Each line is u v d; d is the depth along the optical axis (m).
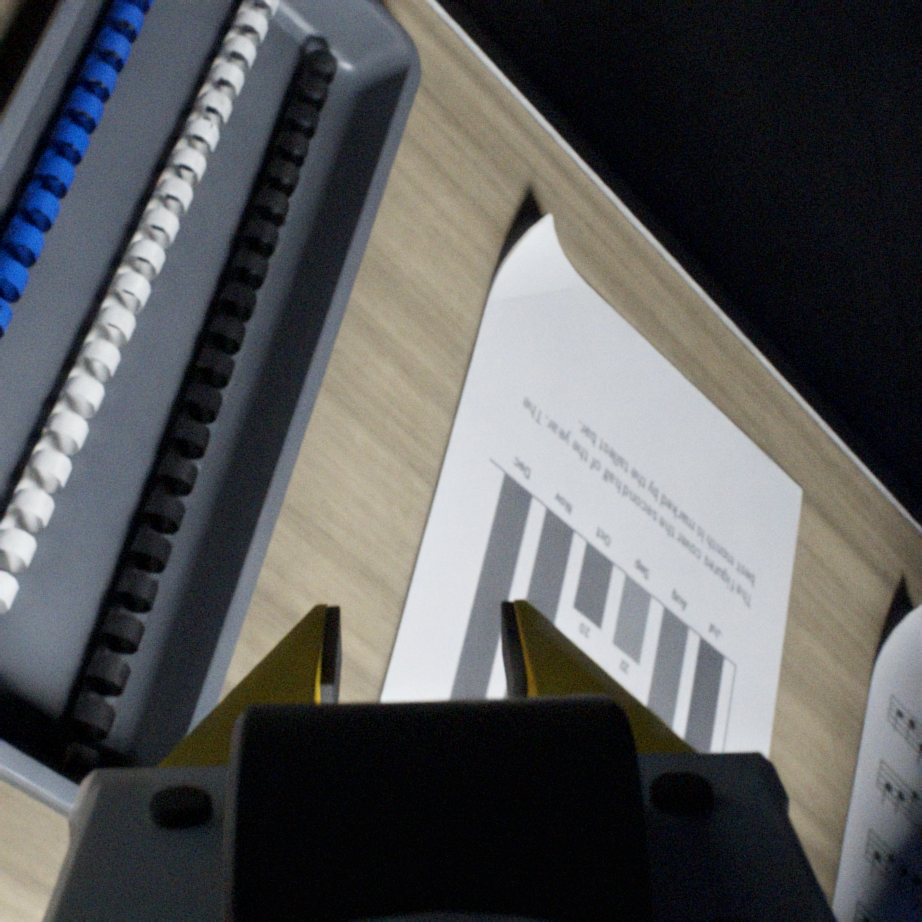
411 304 0.693
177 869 0.166
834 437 0.906
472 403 0.701
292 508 0.619
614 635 0.727
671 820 0.174
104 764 0.531
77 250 0.577
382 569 0.643
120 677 0.528
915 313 3.056
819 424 0.897
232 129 0.644
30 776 0.481
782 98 2.917
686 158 2.651
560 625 0.704
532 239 0.743
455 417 0.693
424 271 0.704
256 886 0.147
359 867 0.147
